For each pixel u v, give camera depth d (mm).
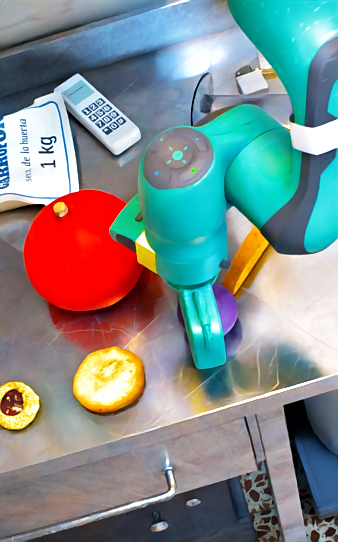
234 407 1240
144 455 1295
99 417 1257
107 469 1304
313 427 1940
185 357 1281
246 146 1045
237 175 1047
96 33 1512
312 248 1038
